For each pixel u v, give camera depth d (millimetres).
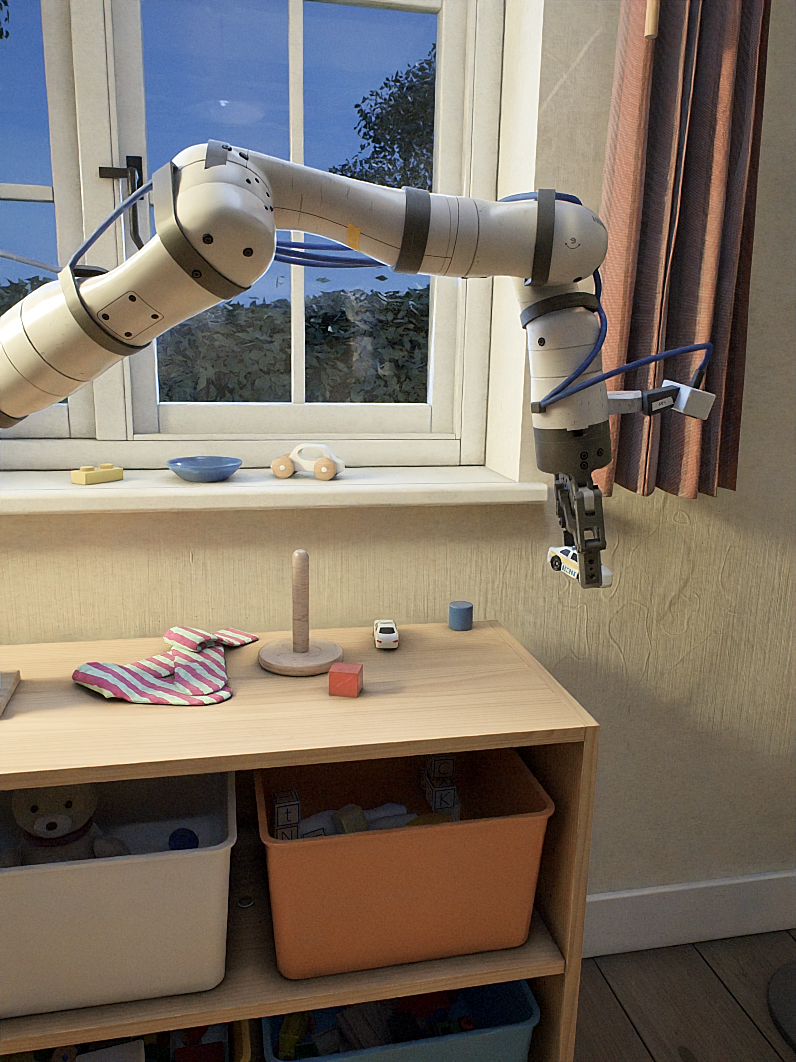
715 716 1399
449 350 1353
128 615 1156
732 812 1452
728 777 1433
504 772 1097
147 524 1133
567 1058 1006
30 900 839
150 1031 883
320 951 930
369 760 1206
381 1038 1145
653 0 954
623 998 1353
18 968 859
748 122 1029
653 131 1065
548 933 1020
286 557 1184
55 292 711
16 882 831
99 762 807
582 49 1111
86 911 856
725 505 1312
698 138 1056
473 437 1368
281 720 904
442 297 1332
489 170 1277
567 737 904
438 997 1201
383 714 924
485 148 1269
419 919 948
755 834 1474
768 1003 1339
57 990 876
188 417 1292
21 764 800
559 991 999
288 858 886
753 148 1090
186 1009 894
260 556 1176
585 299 780
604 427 799
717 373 1101
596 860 1415
